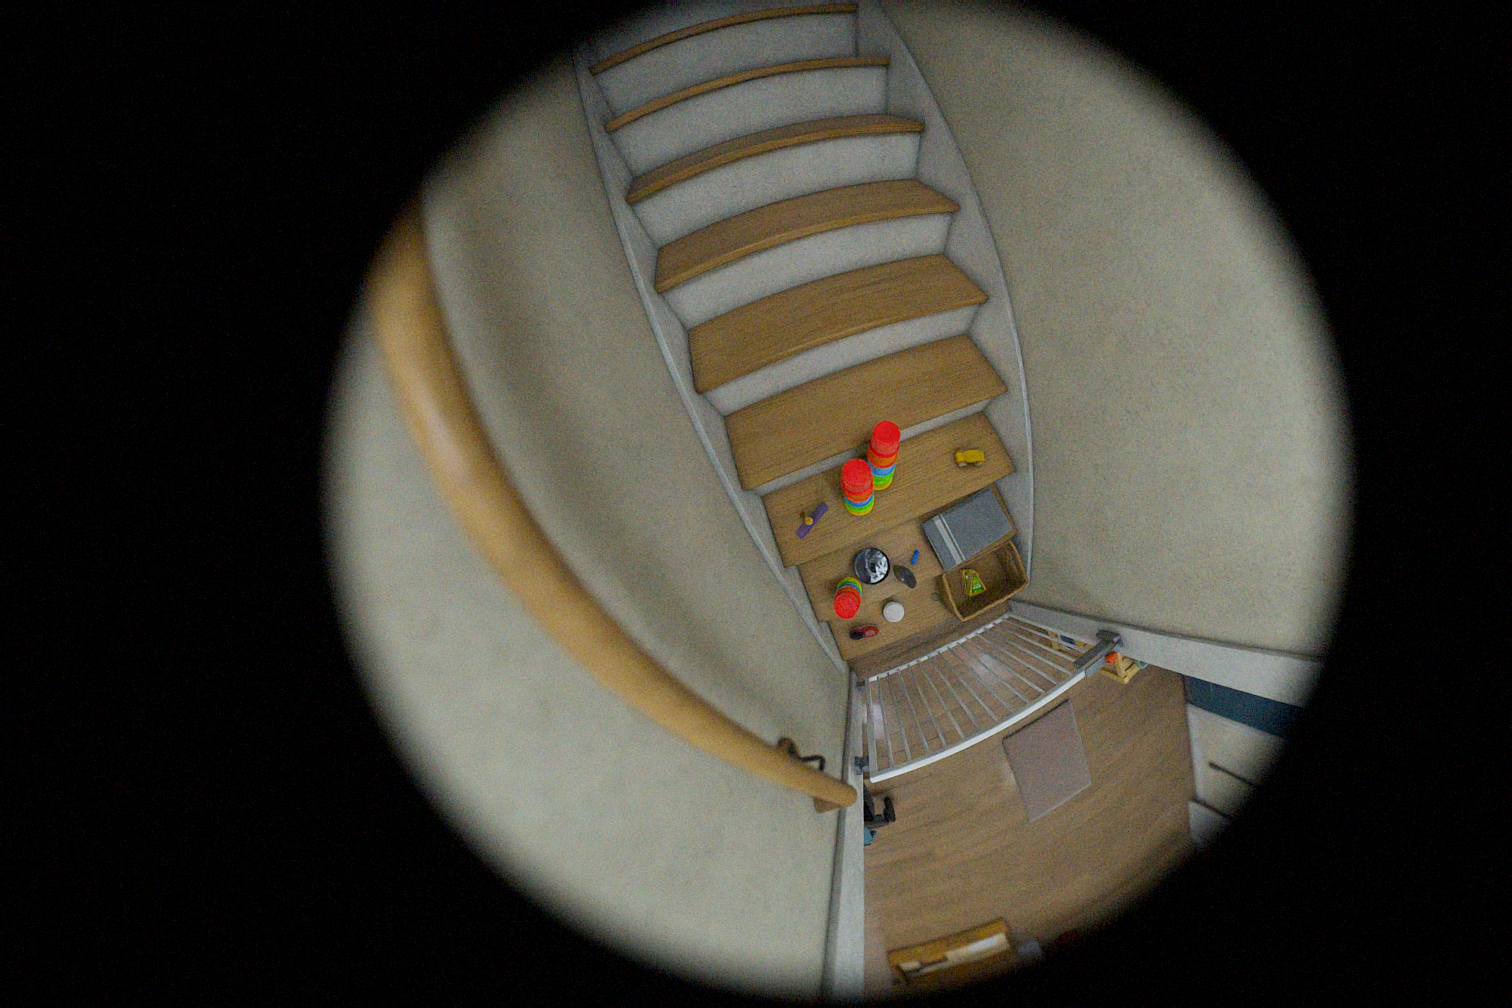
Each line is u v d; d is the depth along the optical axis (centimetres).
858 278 73.1
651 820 12.2
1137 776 79.7
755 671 44.5
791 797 30.9
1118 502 53.2
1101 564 63.4
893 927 63.9
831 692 81.0
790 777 23.1
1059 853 71.1
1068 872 62.8
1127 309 34.1
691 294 62.6
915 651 127.3
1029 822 84.9
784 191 59.8
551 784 8.1
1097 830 71.6
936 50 25.0
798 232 55.5
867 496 72.0
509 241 14.7
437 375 6.0
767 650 53.5
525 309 18.2
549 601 10.5
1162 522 41.1
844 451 79.4
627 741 15.7
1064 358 55.5
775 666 53.2
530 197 16.4
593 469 26.5
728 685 34.9
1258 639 18.5
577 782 9.7
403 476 6.6
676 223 56.7
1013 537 108.4
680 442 52.8
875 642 113.6
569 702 13.1
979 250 61.3
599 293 33.4
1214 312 19.2
